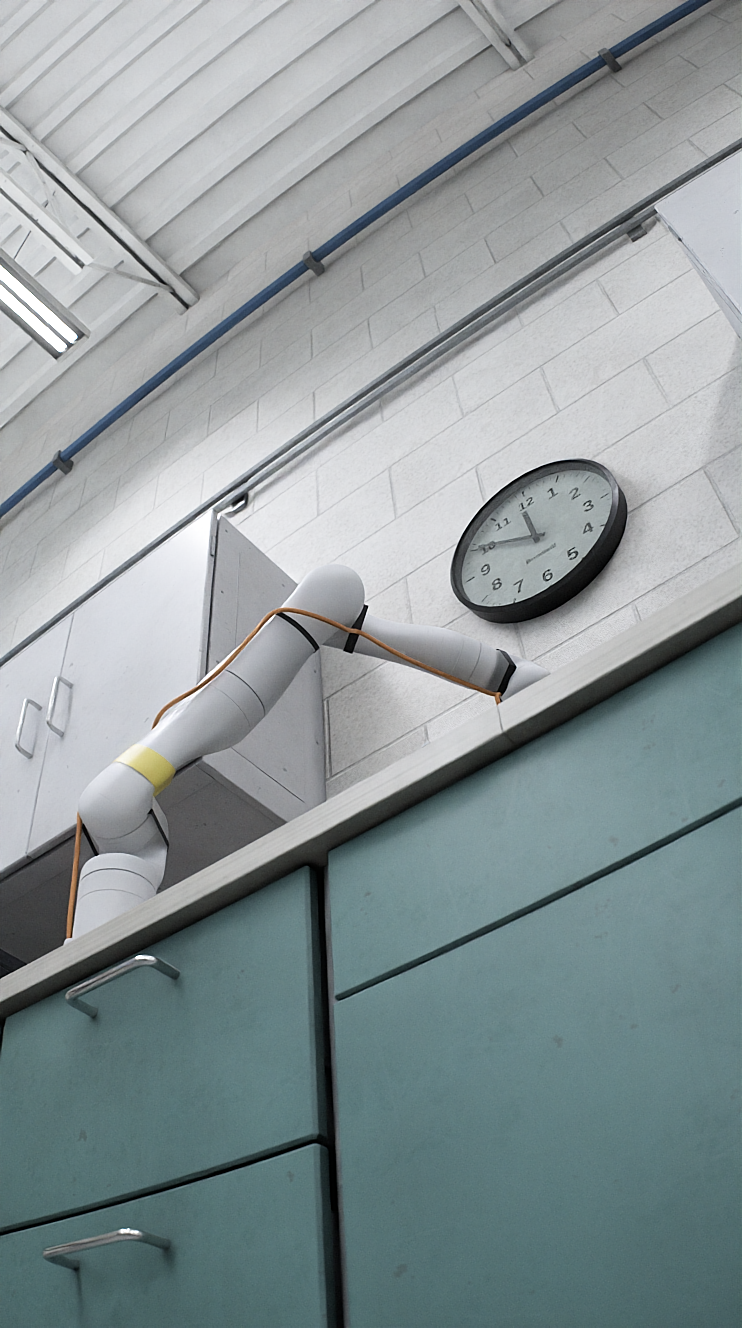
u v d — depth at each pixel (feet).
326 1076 2.728
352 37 12.249
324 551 8.126
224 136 13.043
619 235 8.049
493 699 6.022
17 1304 2.707
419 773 2.934
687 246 5.466
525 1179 2.063
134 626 6.867
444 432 8.048
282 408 10.214
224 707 4.680
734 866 2.206
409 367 8.793
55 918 6.459
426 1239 2.109
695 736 2.486
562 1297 1.839
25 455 15.259
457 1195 2.135
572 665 2.803
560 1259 1.897
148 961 3.100
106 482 12.183
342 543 8.029
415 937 2.673
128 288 14.371
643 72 9.944
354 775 6.396
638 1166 1.928
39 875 6.155
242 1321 2.246
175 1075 2.907
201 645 6.175
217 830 5.973
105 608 7.330
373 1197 2.260
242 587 6.913
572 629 5.943
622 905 2.334
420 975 2.580
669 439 6.346
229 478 10.020
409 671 6.642
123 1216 2.688
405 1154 2.283
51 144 12.897
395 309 9.967
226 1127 2.670
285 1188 2.431
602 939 2.314
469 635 6.479
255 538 8.963
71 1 11.632
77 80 12.351
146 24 11.929
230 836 6.011
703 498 5.866
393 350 9.449
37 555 12.268
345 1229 2.247
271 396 10.566
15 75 12.181
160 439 11.868
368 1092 2.457
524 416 7.492
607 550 6.036
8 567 12.723
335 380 9.835
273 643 4.871
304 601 4.992
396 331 9.653
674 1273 1.737
